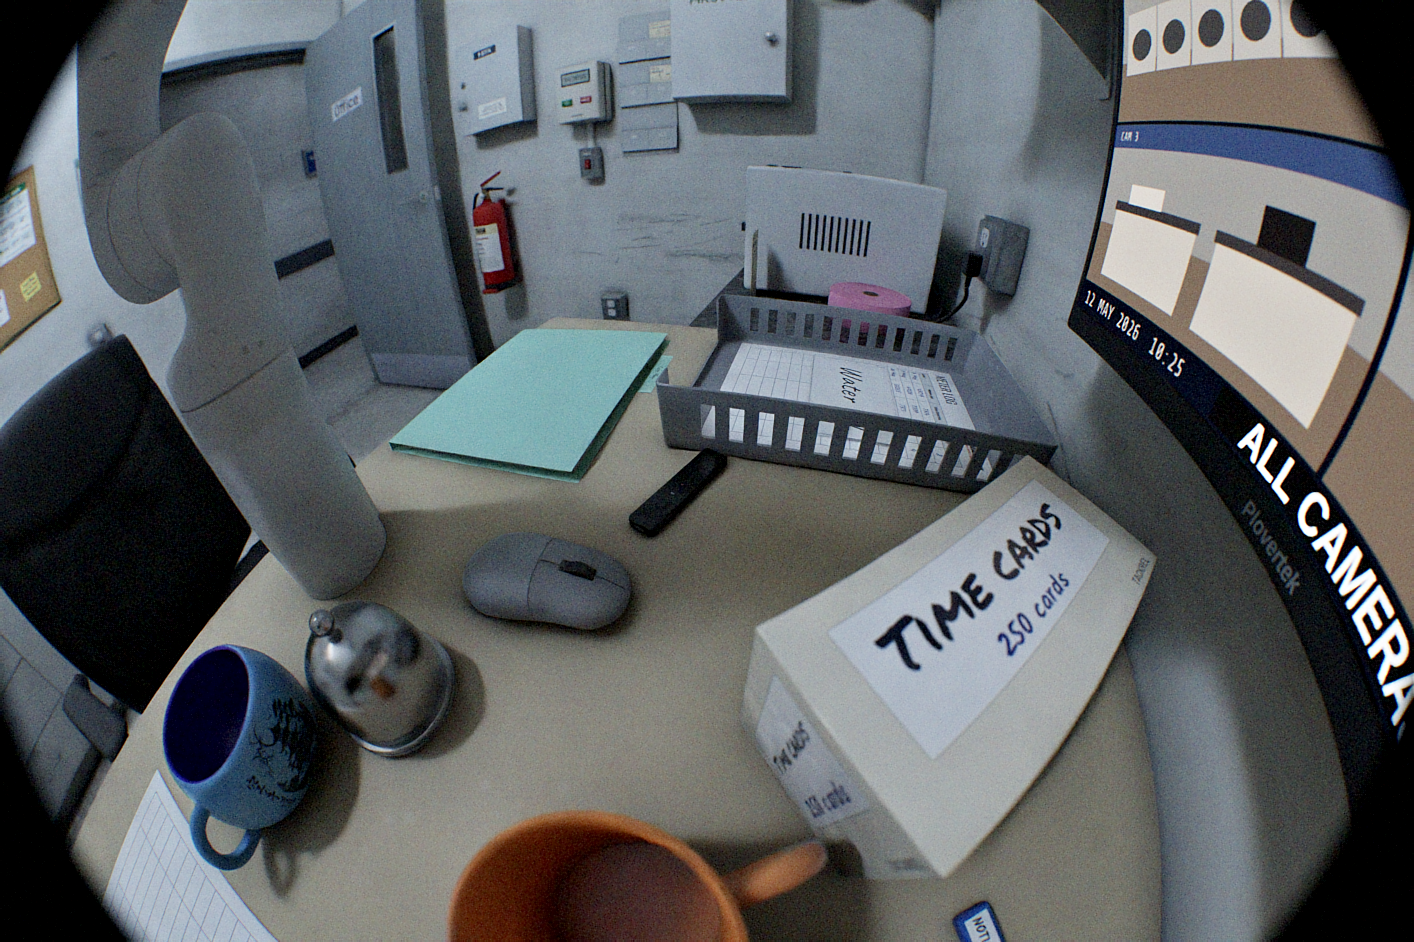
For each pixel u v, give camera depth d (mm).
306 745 135
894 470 334
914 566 154
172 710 91
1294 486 58
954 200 781
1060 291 363
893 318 491
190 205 86
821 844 98
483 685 206
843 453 364
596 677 217
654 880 129
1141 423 228
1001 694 108
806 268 782
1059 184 339
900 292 750
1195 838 68
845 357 520
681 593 263
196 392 128
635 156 1325
